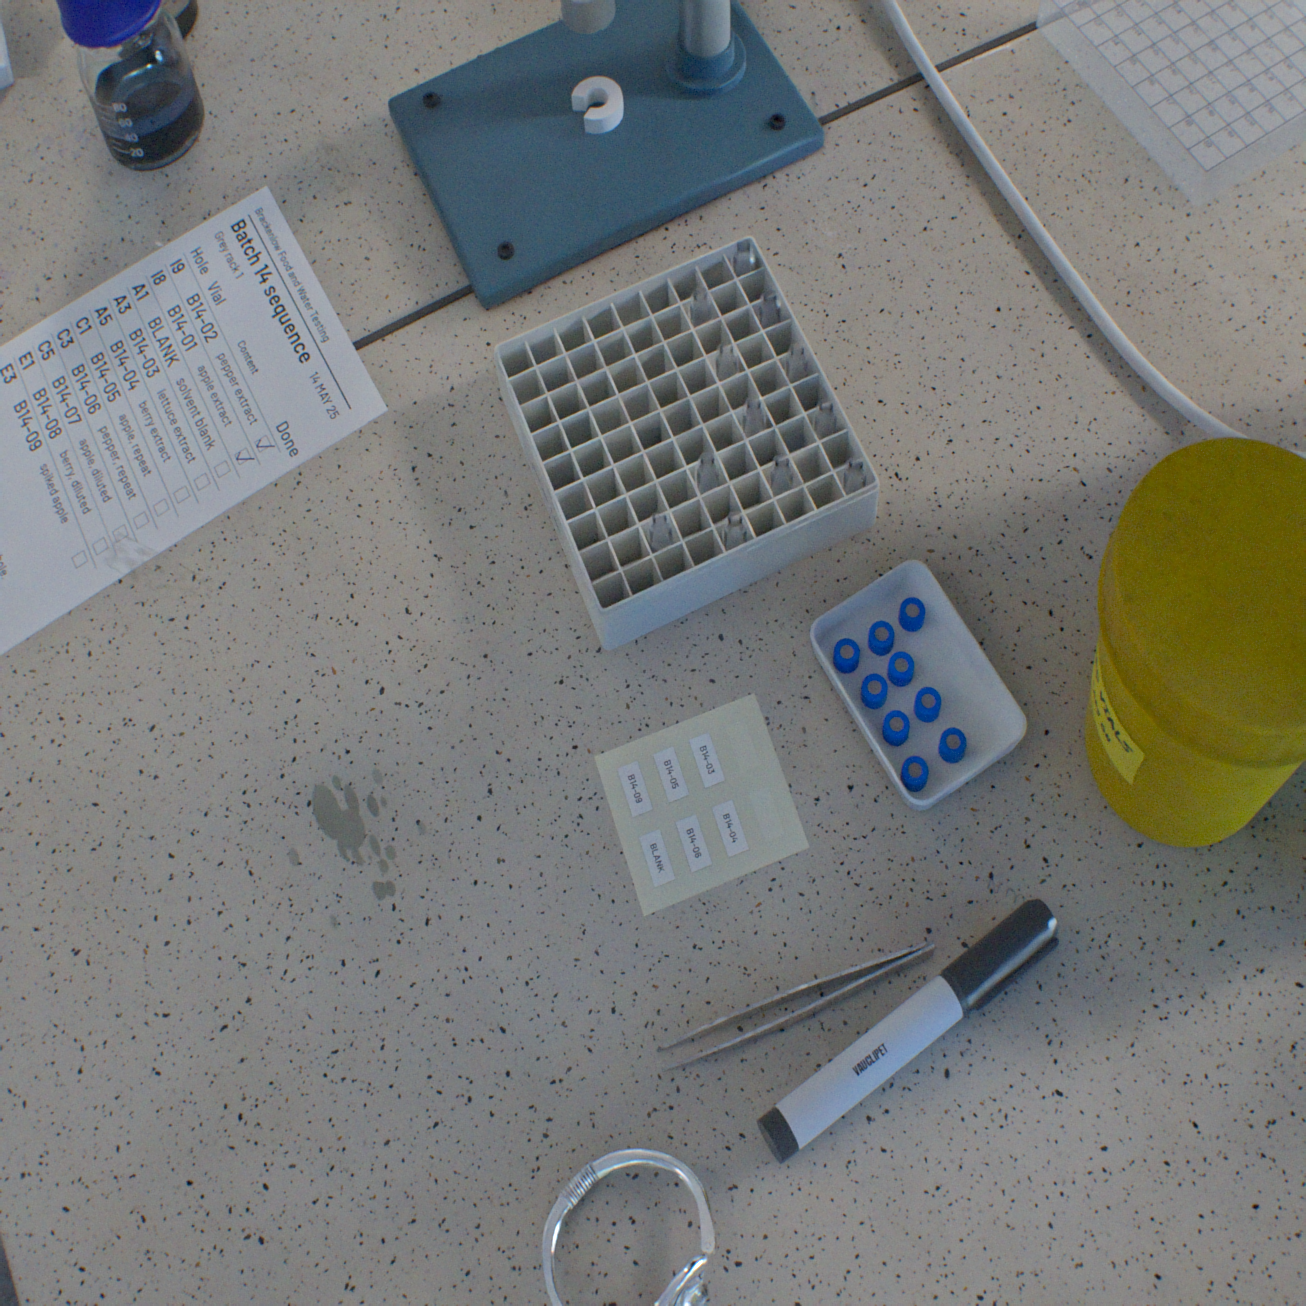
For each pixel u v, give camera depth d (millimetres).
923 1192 592
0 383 772
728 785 663
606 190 775
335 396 754
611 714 680
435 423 745
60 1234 603
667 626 695
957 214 778
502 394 744
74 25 747
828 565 702
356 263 787
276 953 645
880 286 762
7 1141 619
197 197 813
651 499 704
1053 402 730
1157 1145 592
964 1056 612
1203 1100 598
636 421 709
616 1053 621
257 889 657
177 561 724
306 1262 594
